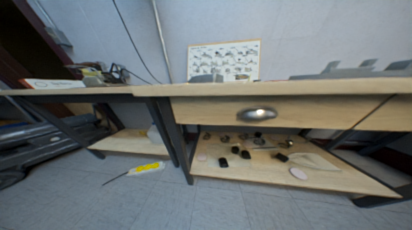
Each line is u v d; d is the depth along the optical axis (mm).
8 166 597
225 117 229
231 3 417
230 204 474
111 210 464
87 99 405
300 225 398
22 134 657
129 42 557
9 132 628
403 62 181
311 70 526
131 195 526
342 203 466
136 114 914
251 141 701
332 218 416
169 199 502
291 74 550
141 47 565
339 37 437
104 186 578
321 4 388
